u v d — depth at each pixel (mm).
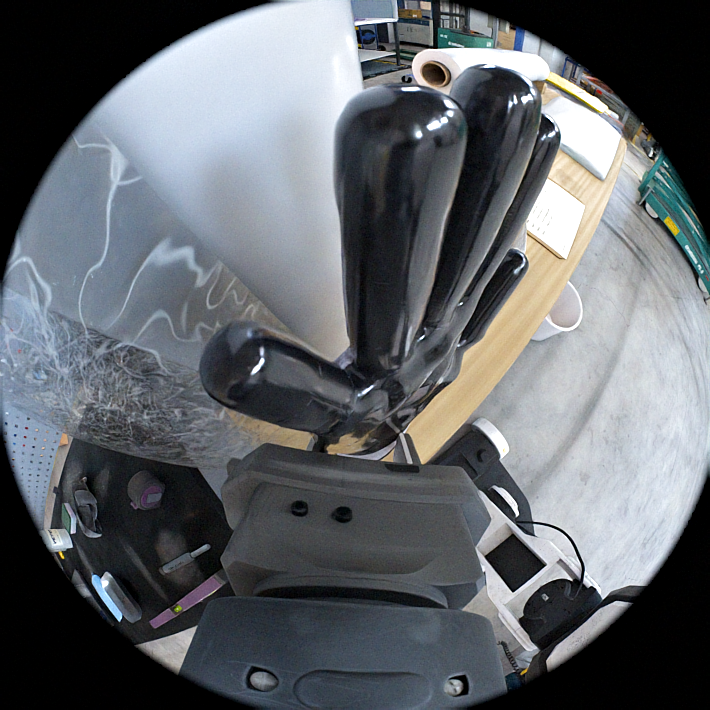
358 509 91
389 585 54
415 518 88
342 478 104
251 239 85
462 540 77
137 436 413
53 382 310
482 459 916
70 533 342
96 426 432
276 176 72
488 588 359
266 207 79
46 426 317
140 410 425
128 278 64
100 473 404
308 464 109
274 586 55
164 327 97
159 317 89
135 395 434
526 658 549
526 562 386
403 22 2103
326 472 106
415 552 72
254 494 91
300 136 66
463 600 62
